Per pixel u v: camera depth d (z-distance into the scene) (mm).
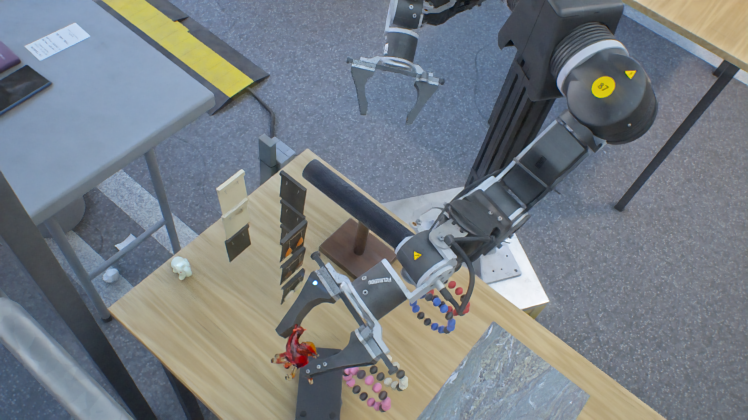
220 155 2161
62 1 1415
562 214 2218
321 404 956
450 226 760
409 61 1089
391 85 2458
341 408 997
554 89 934
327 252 1131
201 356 1013
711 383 1933
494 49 2656
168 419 1664
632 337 1984
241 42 2478
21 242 809
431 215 1565
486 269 1487
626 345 1966
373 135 2303
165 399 1691
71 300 977
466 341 1089
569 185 2296
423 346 1073
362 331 712
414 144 2306
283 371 1017
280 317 1068
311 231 1170
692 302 2087
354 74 1089
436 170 2252
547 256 2111
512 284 1486
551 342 1110
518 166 898
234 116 2265
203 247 1122
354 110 2359
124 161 1224
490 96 2497
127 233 1950
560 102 2531
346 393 1011
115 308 1038
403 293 727
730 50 1642
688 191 2357
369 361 707
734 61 1638
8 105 1226
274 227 1164
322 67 2462
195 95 1315
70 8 1406
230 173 2126
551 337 1115
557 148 856
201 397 978
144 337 1018
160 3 2517
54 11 1395
